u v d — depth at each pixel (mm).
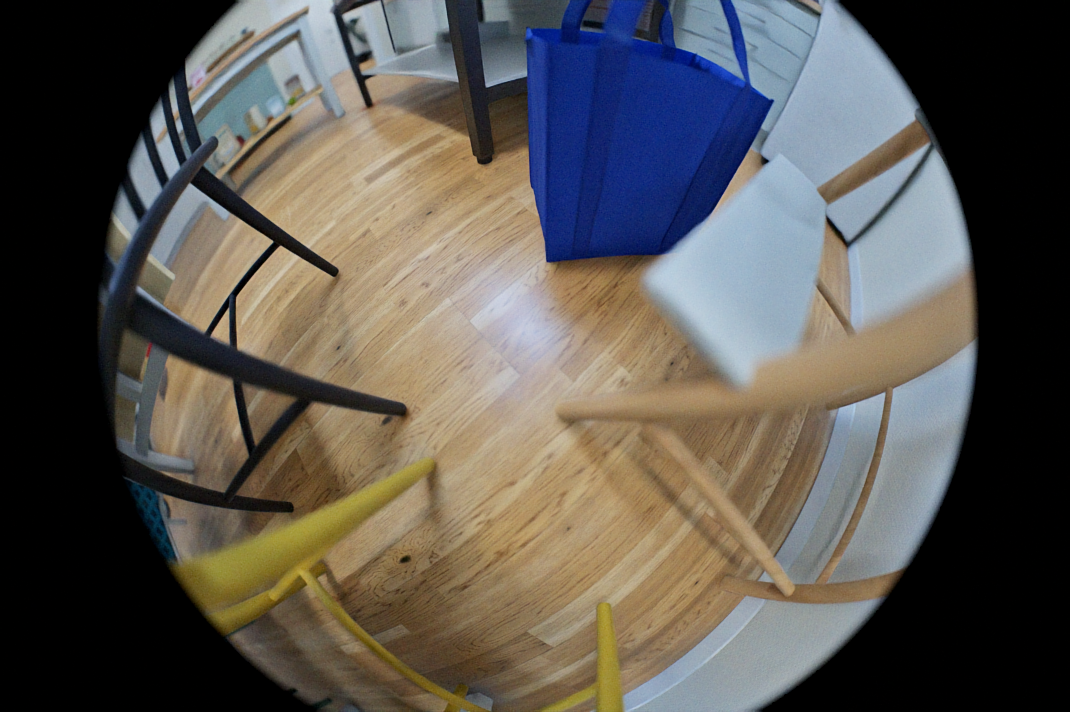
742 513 316
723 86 174
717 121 229
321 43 1556
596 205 385
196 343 83
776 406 93
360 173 680
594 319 466
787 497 310
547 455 381
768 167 194
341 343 451
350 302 486
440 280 501
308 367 429
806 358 78
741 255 138
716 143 265
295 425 380
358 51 2200
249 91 685
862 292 440
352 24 1514
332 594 236
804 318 121
